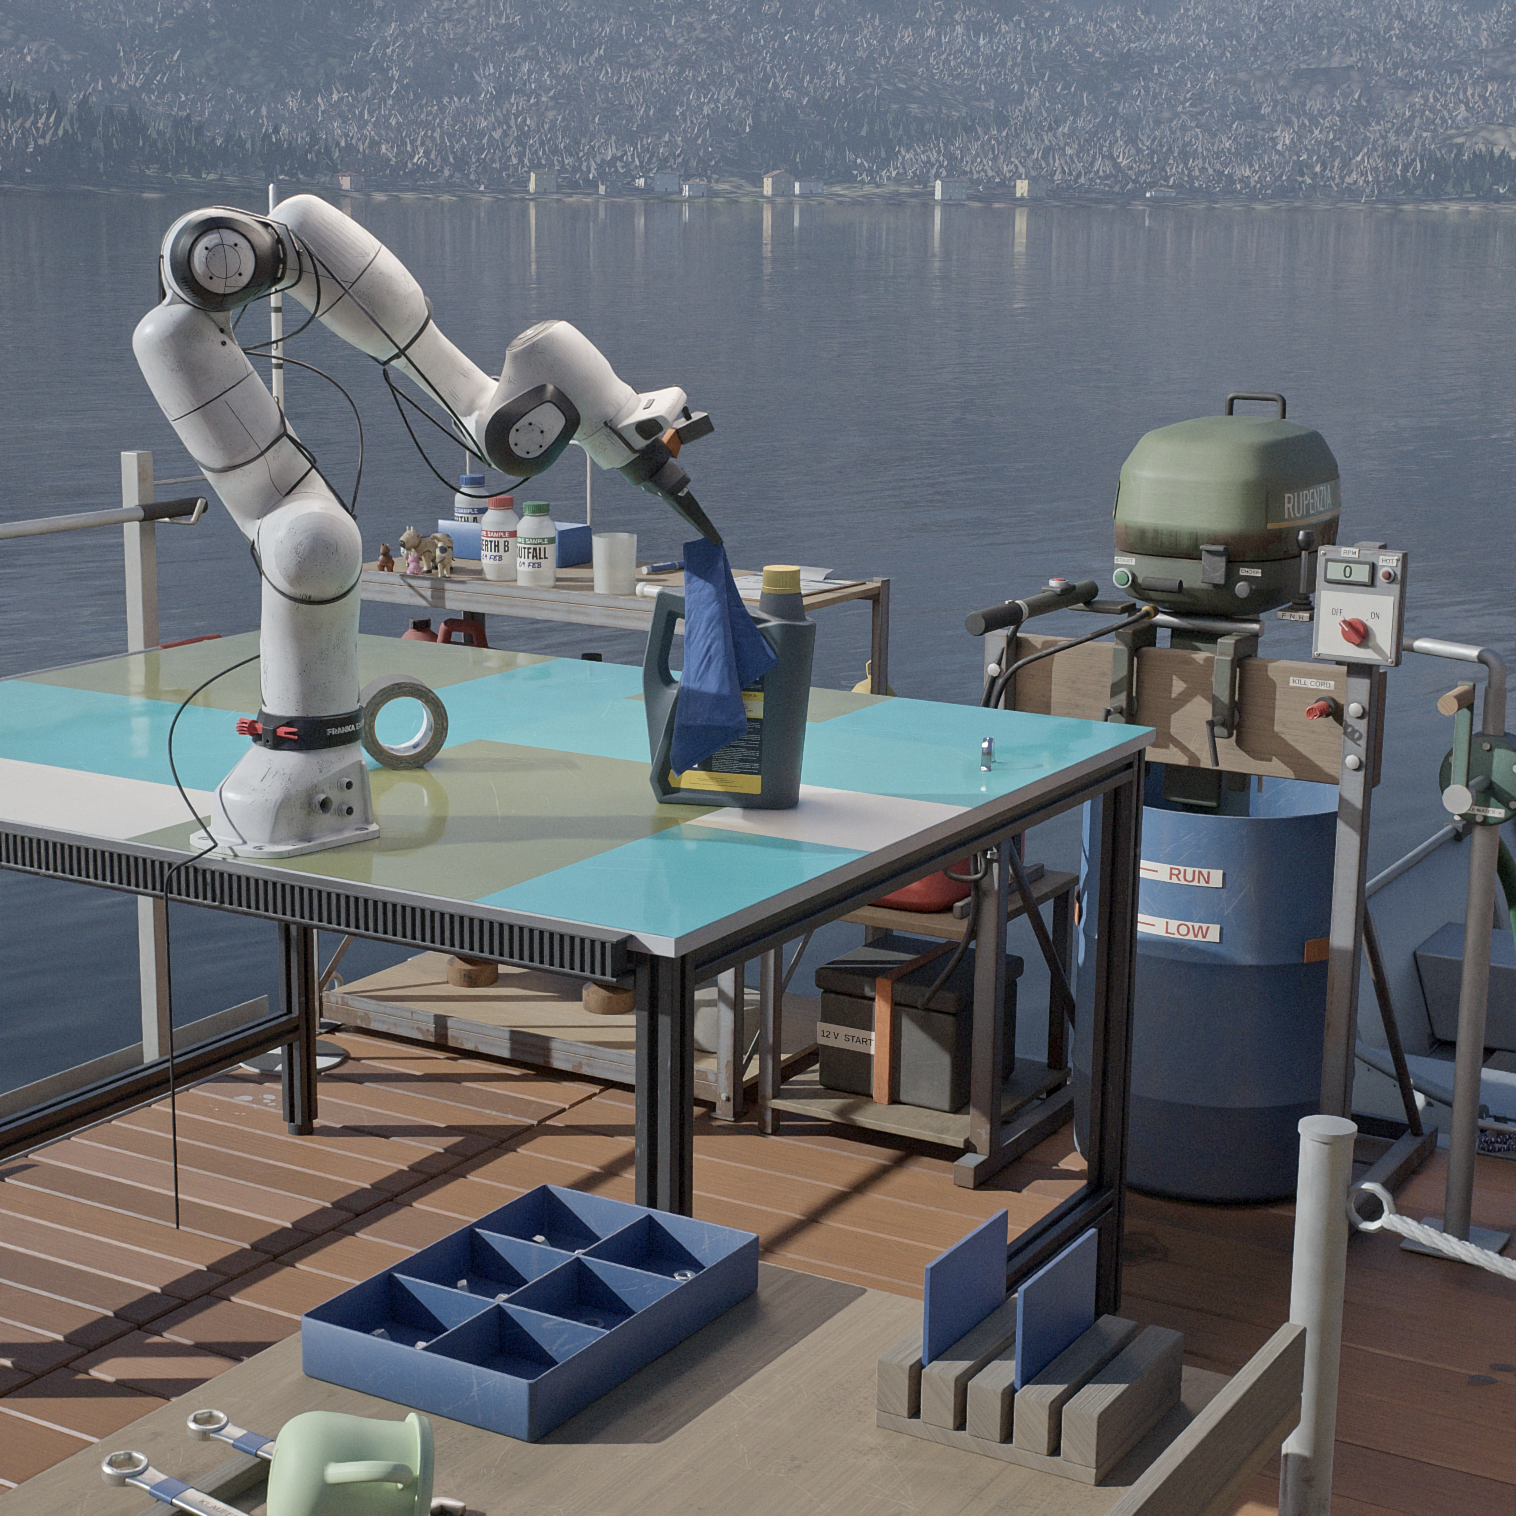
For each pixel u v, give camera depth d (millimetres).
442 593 4800
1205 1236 4182
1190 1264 4070
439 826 3048
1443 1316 3892
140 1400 3566
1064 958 4720
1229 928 4179
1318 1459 1944
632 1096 4798
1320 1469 1946
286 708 2956
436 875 2829
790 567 3131
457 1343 1819
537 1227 2072
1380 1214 4283
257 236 2799
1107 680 4185
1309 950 4202
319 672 2947
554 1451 1729
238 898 2852
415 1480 1550
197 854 2912
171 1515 1611
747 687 3127
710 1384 1829
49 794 3183
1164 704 4142
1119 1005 3719
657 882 2812
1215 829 4151
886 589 4945
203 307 2824
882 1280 3994
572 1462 1714
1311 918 4202
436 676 3995
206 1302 3884
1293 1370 1801
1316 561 4168
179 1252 4066
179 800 3161
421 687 3334
